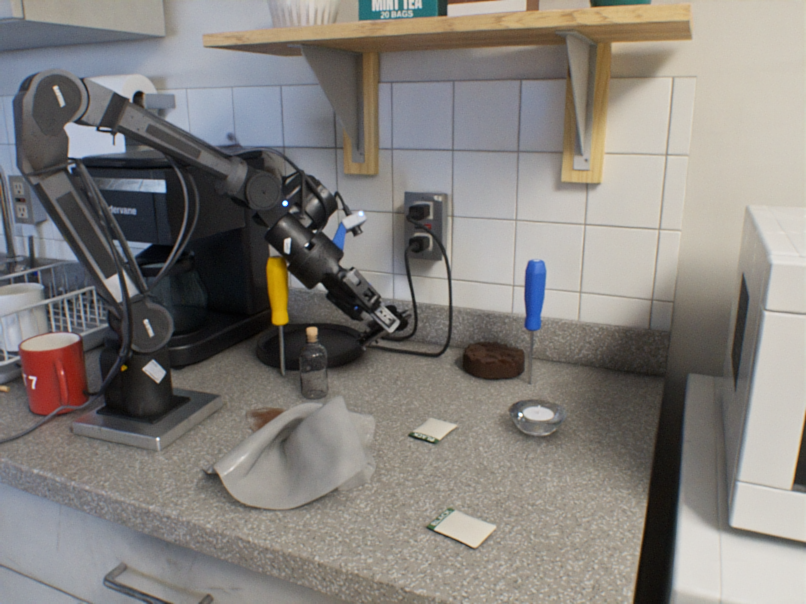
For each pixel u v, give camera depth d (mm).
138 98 1245
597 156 982
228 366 1066
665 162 962
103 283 783
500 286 1114
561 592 560
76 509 741
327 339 1142
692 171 955
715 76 912
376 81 1110
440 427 844
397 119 1115
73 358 893
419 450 800
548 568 590
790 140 894
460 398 943
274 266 964
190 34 1251
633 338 1015
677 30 782
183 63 1274
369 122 1119
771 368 556
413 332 1140
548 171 1034
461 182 1097
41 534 837
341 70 1056
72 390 898
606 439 821
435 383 995
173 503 692
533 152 1037
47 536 833
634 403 921
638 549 615
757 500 588
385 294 1210
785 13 859
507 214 1078
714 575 562
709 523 634
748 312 663
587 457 779
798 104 879
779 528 586
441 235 1093
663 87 937
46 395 882
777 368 554
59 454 791
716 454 763
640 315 1031
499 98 1037
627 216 1002
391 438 829
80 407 884
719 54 903
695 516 645
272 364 1058
